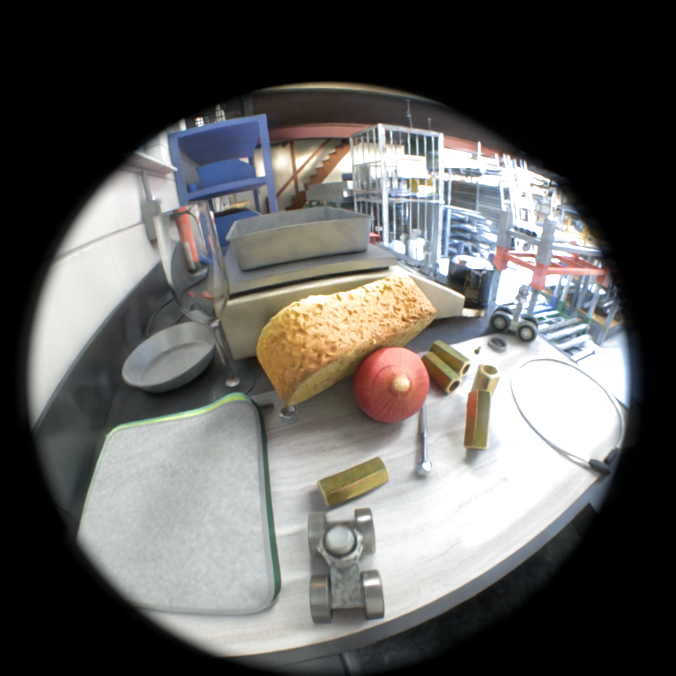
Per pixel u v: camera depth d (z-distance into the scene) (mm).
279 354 213
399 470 222
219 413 268
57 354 224
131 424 275
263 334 219
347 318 223
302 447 250
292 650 117
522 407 251
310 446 250
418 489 206
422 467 208
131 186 449
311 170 5845
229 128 821
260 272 309
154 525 180
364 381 227
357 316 233
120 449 245
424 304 258
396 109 2624
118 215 398
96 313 326
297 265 315
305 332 205
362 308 239
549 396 263
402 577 152
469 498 192
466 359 294
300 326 204
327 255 332
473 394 226
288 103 2272
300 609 140
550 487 181
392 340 263
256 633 125
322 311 211
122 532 171
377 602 117
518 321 349
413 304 255
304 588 152
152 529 177
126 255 445
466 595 134
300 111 2669
